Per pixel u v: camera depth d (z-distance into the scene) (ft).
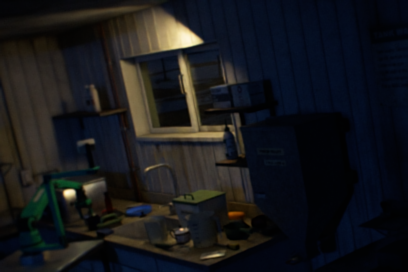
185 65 14.349
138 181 16.480
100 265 14.291
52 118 17.579
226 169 13.509
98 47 16.191
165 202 15.592
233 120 12.860
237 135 12.918
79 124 18.116
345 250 11.476
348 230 11.289
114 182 17.469
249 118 12.510
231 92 11.900
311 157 10.245
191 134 14.543
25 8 9.965
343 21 10.157
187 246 12.032
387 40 9.593
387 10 9.490
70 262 12.373
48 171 17.546
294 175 10.281
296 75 11.246
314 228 10.784
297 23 10.905
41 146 17.488
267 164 10.709
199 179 14.365
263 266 11.555
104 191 16.030
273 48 11.491
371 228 9.911
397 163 10.075
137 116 15.888
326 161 10.454
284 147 10.285
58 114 17.747
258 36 11.710
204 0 12.592
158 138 15.141
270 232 11.845
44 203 13.188
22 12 10.466
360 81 10.217
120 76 15.743
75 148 18.087
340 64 10.433
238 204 13.387
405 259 5.250
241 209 13.355
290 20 11.008
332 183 10.558
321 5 10.407
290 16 10.983
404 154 9.947
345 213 11.234
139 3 12.618
